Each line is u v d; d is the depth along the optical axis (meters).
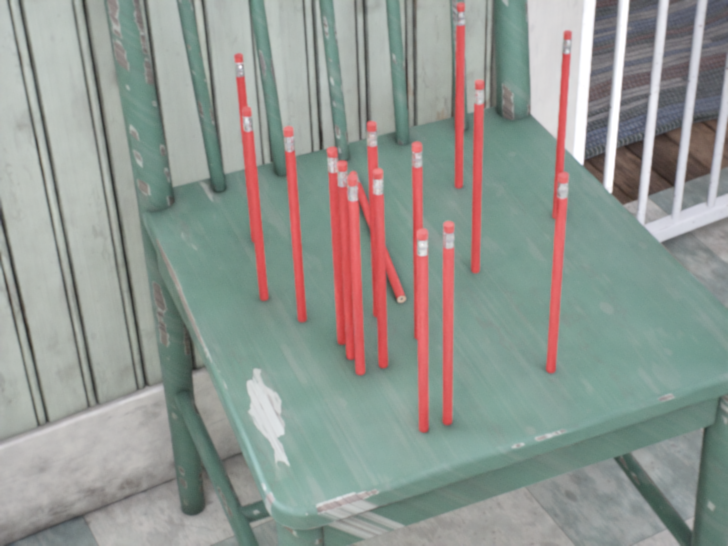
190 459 1.633
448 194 1.393
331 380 1.200
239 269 1.315
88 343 1.582
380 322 1.179
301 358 1.221
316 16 1.492
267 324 1.256
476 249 1.285
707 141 2.259
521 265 1.308
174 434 1.606
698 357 1.209
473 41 1.608
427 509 1.173
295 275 1.227
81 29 1.373
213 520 1.694
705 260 2.035
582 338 1.231
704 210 2.029
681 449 1.760
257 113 1.522
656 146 2.251
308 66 1.522
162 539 1.674
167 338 1.500
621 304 1.263
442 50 1.594
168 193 1.383
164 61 1.435
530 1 1.601
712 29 2.505
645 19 2.538
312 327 1.251
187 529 1.685
